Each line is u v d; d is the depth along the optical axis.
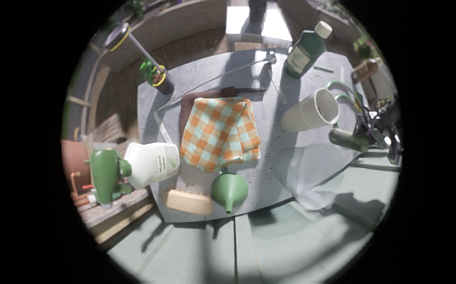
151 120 0.355
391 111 0.081
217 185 0.309
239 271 0.119
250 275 0.104
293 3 1.138
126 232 0.238
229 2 0.883
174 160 0.302
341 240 0.099
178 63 1.298
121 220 0.217
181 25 1.092
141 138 0.350
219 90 0.330
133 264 0.092
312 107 0.186
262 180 0.339
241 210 0.330
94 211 0.143
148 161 0.193
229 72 0.347
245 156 0.329
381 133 0.120
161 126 0.351
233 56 0.376
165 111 0.357
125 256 0.114
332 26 1.113
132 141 0.786
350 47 1.426
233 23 0.360
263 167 0.342
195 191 0.335
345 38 1.332
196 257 0.178
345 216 0.151
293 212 0.282
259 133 0.351
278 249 0.164
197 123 0.307
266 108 0.358
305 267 0.089
